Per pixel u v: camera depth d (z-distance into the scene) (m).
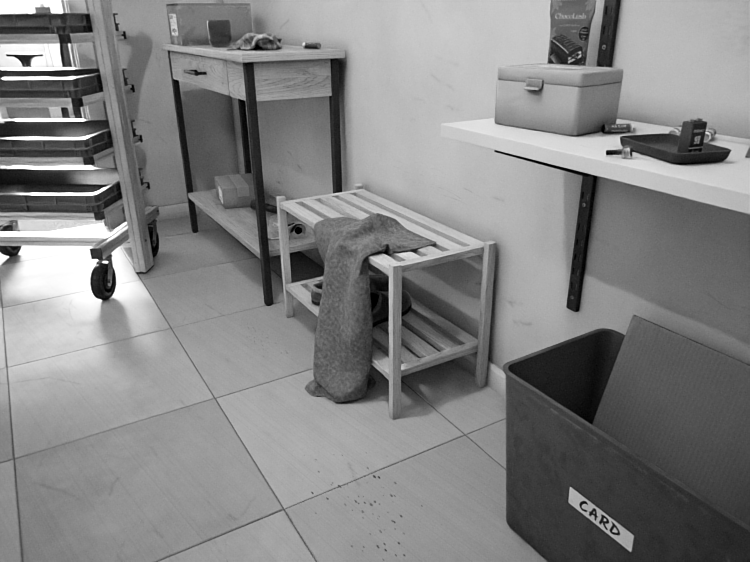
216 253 2.546
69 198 2.063
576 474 0.963
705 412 1.014
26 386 1.637
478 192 1.504
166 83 2.776
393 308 1.367
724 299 1.016
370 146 1.908
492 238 1.495
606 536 0.942
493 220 1.478
